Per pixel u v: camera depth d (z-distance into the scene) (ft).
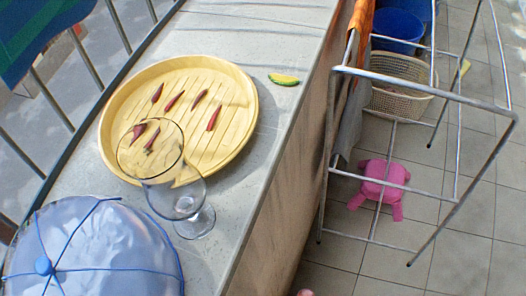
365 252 4.797
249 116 2.064
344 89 4.971
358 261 4.738
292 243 3.714
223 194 1.860
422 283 4.428
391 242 4.827
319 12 2.635
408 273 4.541
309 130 3.009
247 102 2.144
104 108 2.297
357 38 5.298
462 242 4.658
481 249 4.543
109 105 2.172
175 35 2.645
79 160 2.076
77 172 2.026
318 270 4.734
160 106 2.218
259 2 2.779
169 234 1.760
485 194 5.018
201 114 2.145
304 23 2.570
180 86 2.297
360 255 4.783
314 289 4.591
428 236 4.795
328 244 4.928
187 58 2.340
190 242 1.728
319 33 2.491
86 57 2.044
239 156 1.979
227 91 2.231
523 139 5.474
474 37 7.073
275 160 1.951
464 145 5.560
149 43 2.613
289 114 2.105
